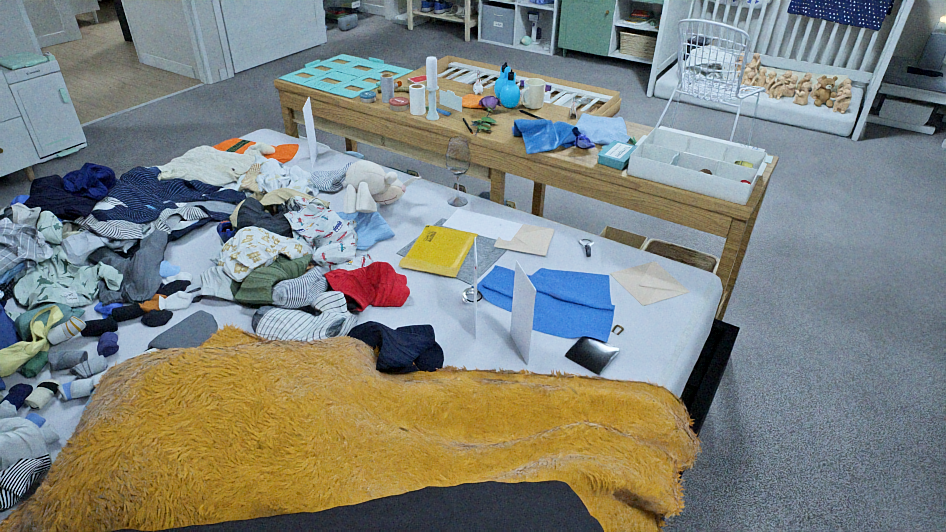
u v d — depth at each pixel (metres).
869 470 1.932
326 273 1.648
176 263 1.783
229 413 1.071
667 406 1.357
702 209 1.843
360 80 2.576
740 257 2.255
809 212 3.222
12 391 1.335
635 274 1.773
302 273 1.675
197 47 4.465
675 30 4.587
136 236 1.791
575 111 2.297
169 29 4.596
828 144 3.918
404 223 1.980
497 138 2.142
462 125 2.229
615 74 4.948
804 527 1.771
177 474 1.002
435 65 2.155
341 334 1.447
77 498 0.996
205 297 1.659
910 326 2.495
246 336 1.490
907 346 2.398
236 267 1.641
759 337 2.427
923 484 1.893
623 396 1.291
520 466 1.153
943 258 2.895
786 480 1.897
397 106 2.313
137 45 4.917
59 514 0.991
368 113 2.382
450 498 0.874
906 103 4.065
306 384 1.153
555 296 1.664
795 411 2.122
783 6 4.574
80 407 1.345
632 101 4.472
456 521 0.818
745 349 2.370
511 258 1.831
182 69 4.732
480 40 5.622
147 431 1.041
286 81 2.571
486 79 4.533
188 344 1.493
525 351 1.466
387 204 2.020
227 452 1.025
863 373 2.275
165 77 4.724
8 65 3.240
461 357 1.489
